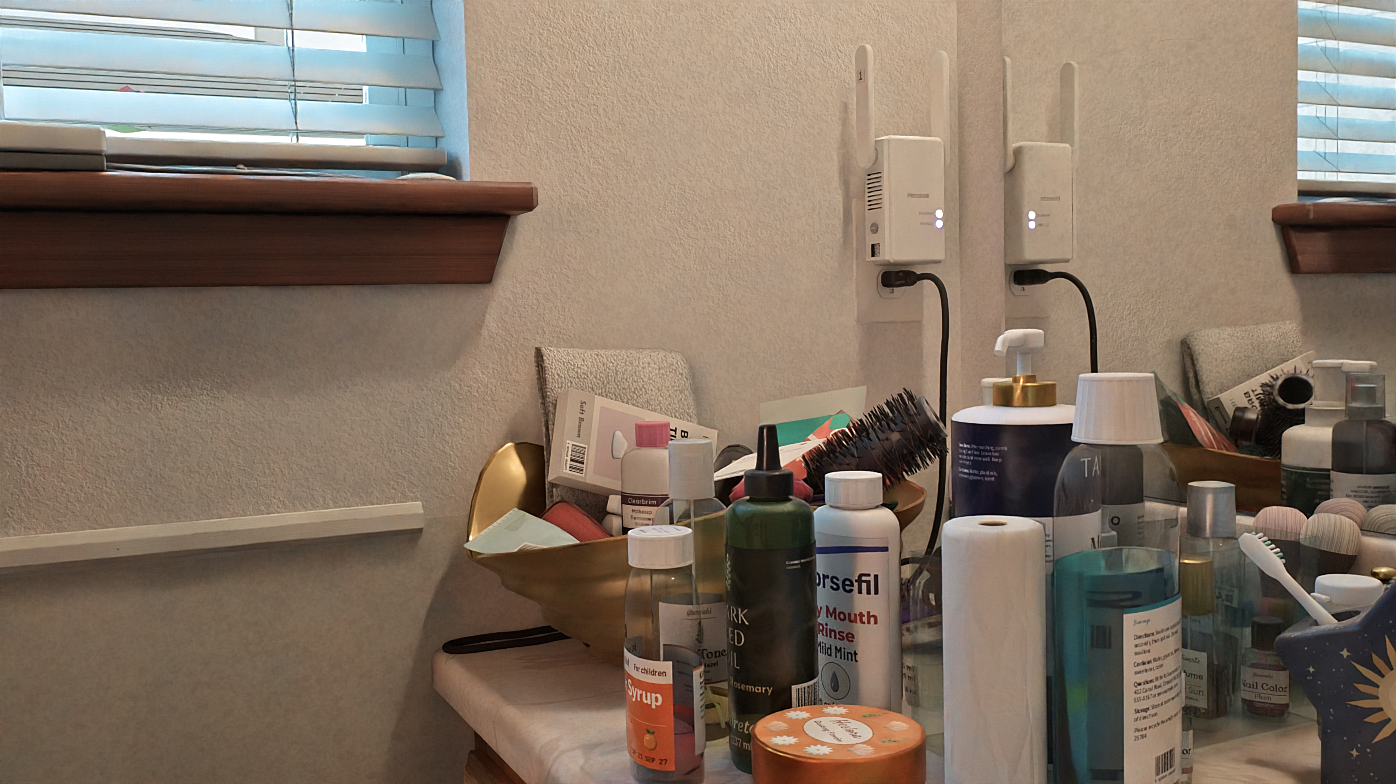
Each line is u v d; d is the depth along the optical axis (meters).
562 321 1.117
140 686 0.980
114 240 0.945
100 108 1.003
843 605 0.809
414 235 1.042
